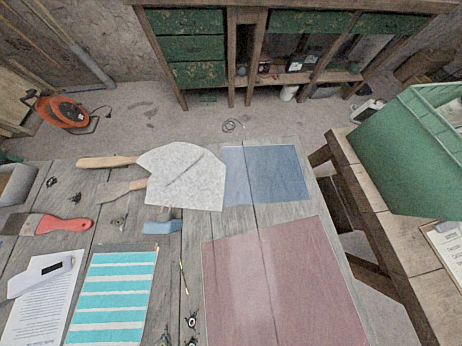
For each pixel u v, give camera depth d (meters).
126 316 0.226
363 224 0.387
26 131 1.166
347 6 0.758
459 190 0.200
